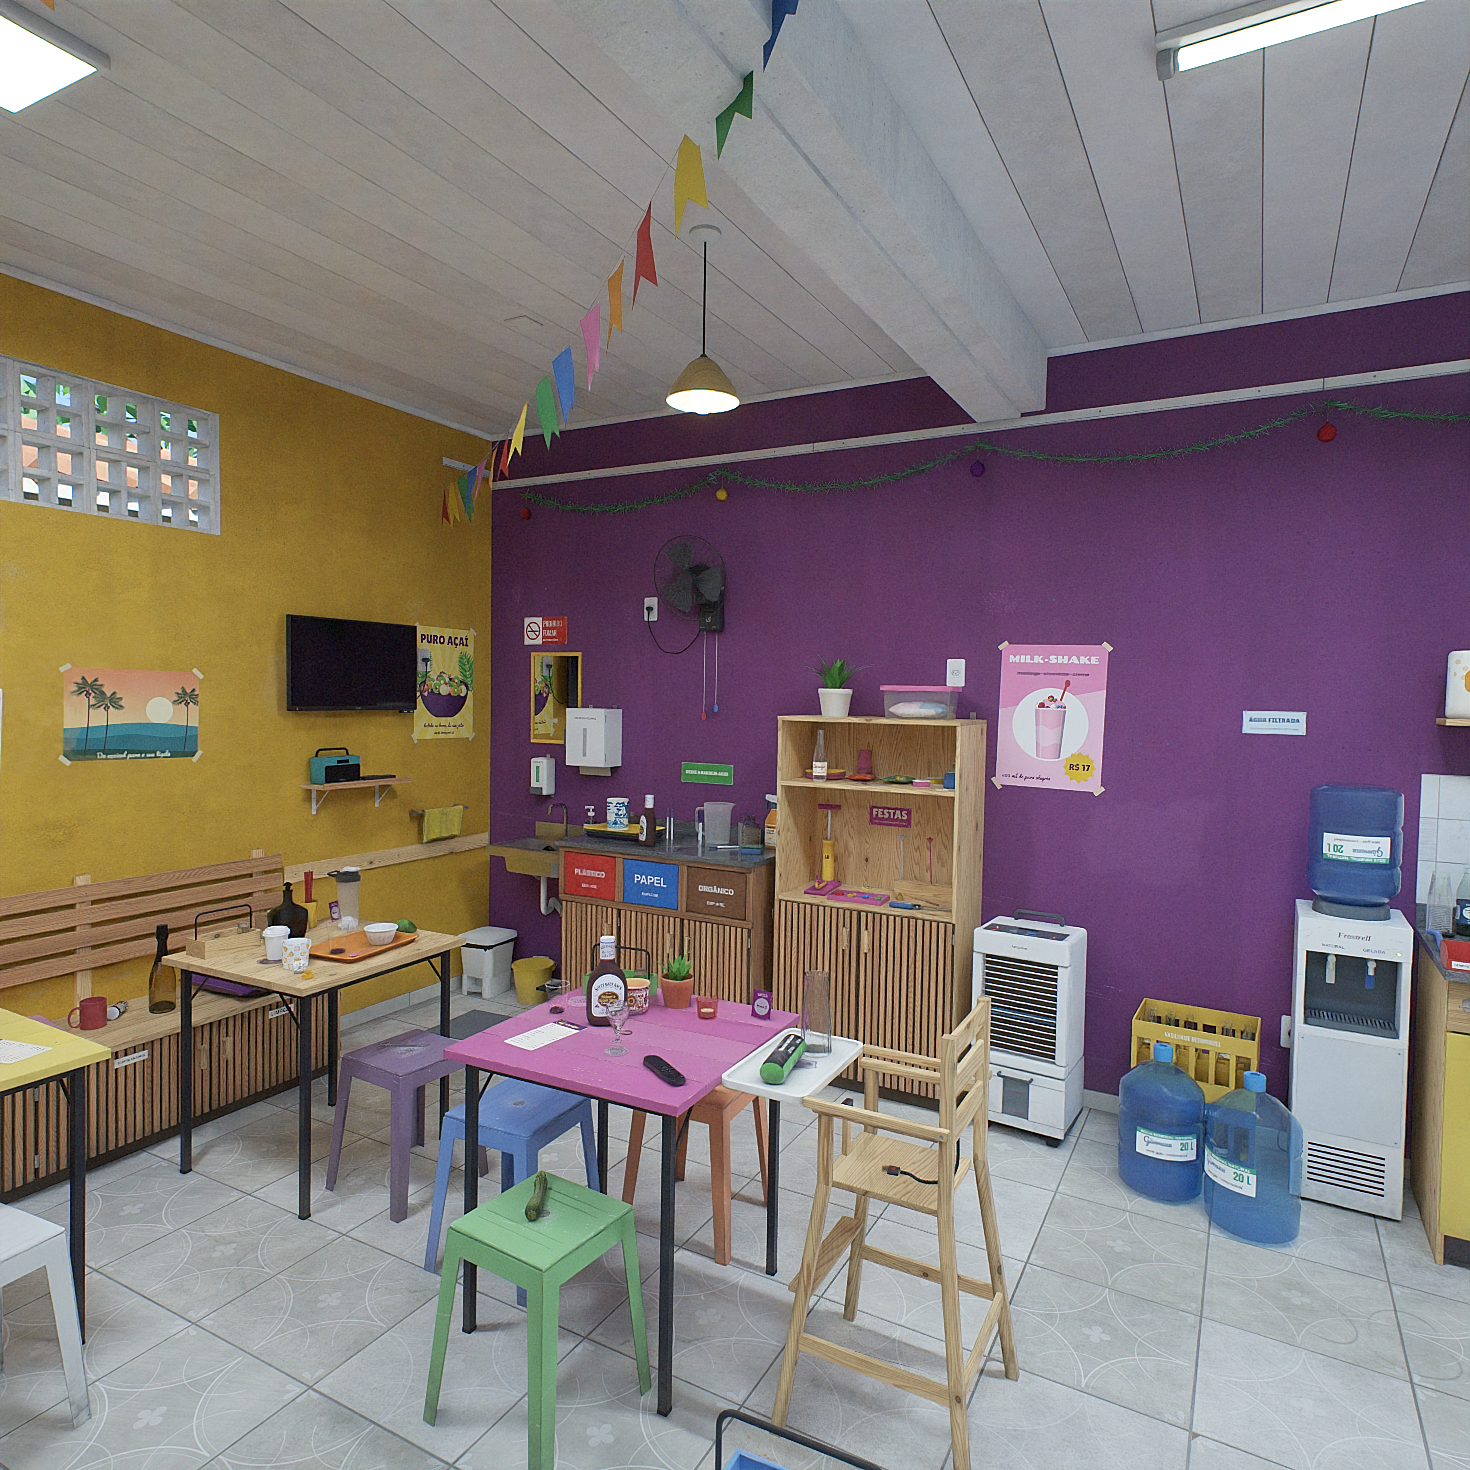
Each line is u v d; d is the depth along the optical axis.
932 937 3.774
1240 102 2.286
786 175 2.141
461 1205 3.091
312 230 2.997
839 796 4.396
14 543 3.365
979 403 3.769
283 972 3.072
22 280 3.364
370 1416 2.208
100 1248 2.846
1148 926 3.781
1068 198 2.723
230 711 4.075
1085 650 3.863
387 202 2.812
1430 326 3.296
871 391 4.273
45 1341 2.452
